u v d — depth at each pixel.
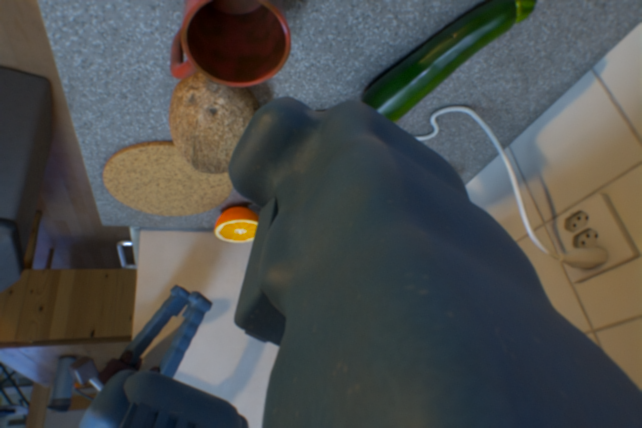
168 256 0.711
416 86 0.430
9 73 1.389
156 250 0.710
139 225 0.694
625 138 0.460
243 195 0.060
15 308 1.840
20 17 1.260
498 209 0.639
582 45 0.467
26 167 1.274
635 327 0.443
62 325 1.862
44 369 2.207
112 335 1.903
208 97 0.368
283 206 0.050
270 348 0.685
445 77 0.428
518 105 0.545
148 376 0.098
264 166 0.057
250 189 0.058
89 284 1.983
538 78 0.505
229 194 0.630
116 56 0.404
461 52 0.405
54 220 2.281
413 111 0.529
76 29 0.374
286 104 0.056
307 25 0.400
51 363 2.109
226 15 0.369
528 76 0.500
